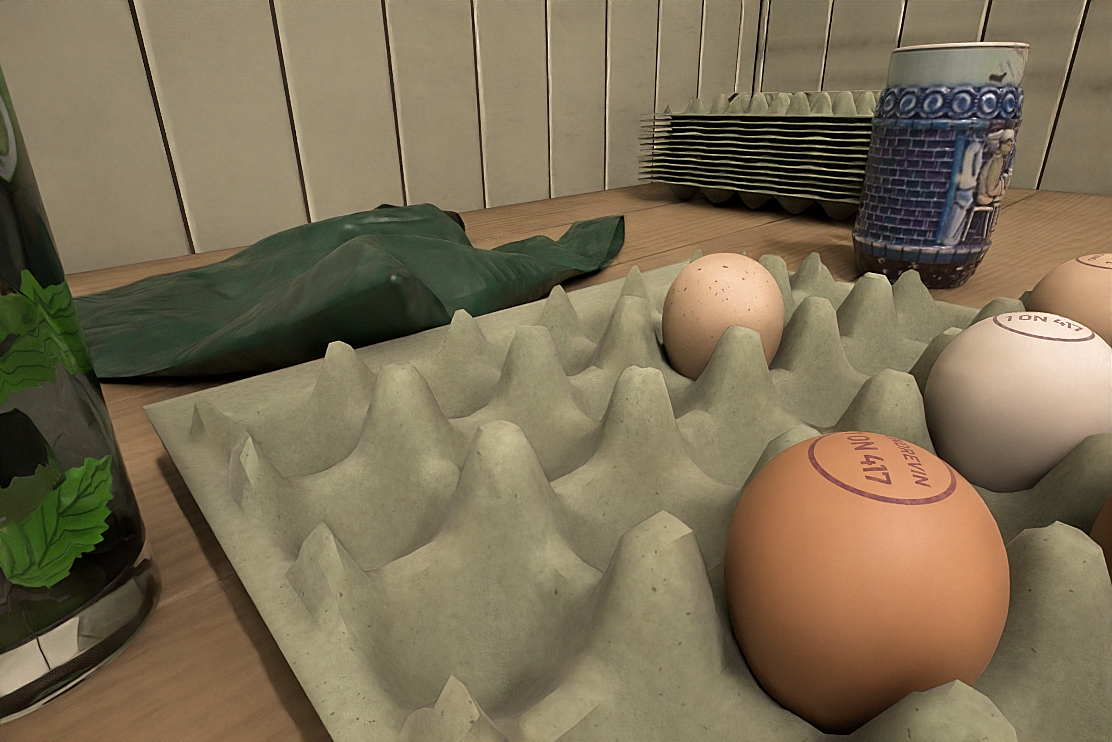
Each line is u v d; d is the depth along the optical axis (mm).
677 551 105
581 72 793
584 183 852
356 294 234
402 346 250
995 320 164
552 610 132
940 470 97
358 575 123
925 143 367
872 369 256
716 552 148
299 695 132
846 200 585
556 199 794
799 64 1007
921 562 88
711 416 200
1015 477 157
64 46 443
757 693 107
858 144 579
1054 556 103
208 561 172
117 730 125
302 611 120
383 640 122
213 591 161
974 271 406
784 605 96
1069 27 764
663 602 105
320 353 257
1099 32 746
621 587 109
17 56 428
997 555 92
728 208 711
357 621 118
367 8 585
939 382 169
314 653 111
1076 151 794
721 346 202
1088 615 101
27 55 431
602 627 111
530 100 748
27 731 125
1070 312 216
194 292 372
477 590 139
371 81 608
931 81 358
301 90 565
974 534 91
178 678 136
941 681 90
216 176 536
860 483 95
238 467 152
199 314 344
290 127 569
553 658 125
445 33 648
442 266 309
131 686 135
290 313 249
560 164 811
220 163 536
